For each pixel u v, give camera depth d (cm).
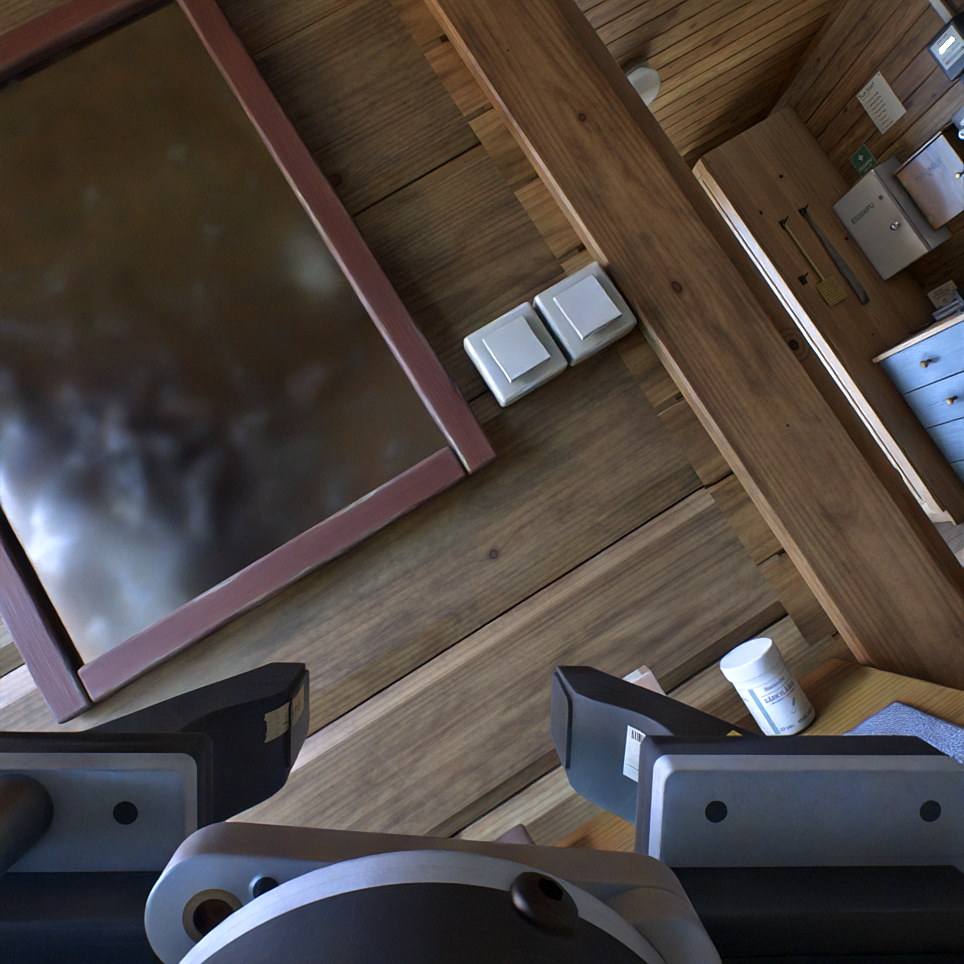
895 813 8.2
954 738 39.3
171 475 59.9
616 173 64.0
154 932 6.0
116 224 62.7
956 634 59.2
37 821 7.3
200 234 62.8
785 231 310.7
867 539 60.1
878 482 60.8
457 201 65.4
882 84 272.7
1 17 66.7
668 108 271.7
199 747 8.3
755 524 61.9
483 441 59.7
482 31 65.5
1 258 62.0
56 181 63.1
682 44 232.2
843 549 59.9
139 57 64.9
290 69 66.6
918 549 60.1
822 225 311.6
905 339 291.9
